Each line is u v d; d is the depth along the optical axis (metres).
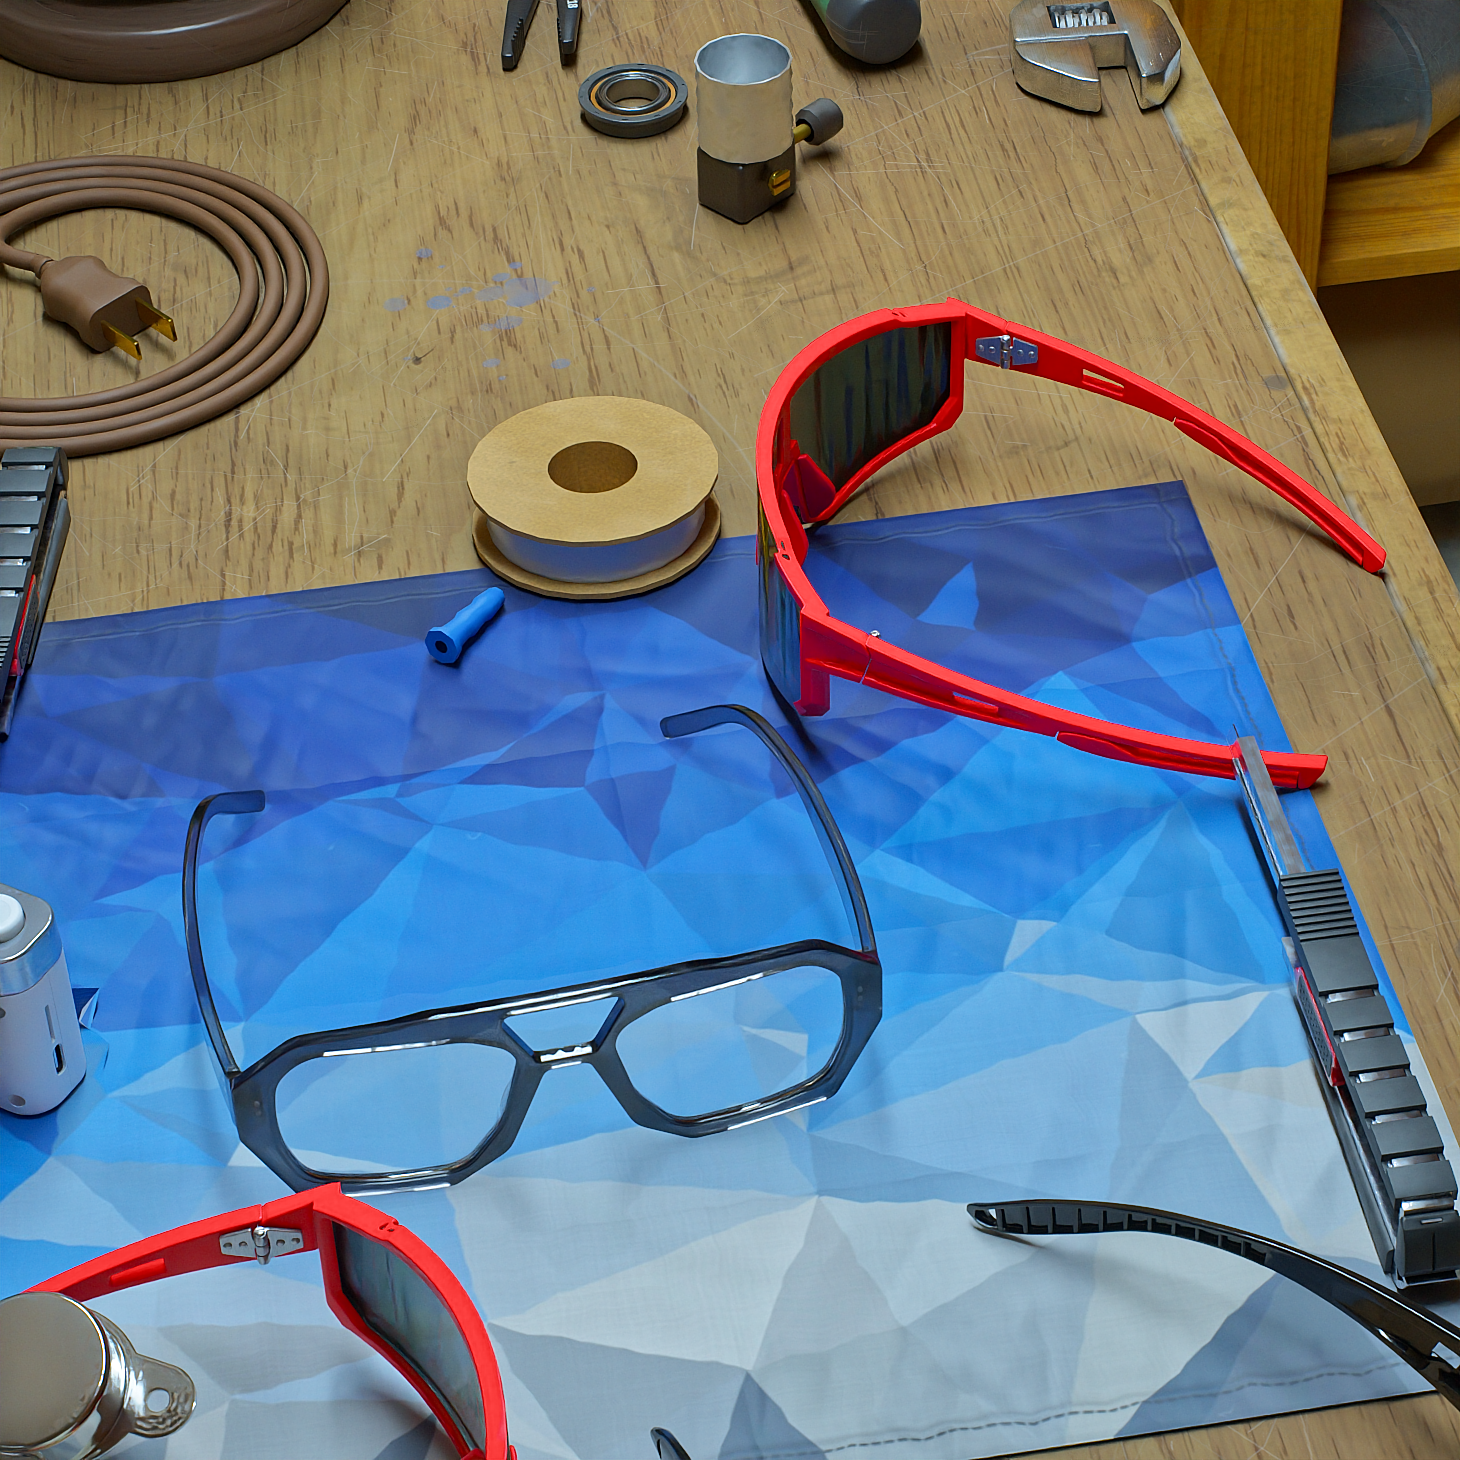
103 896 0.929
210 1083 0.880
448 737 0.969
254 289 1.117
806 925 0.914
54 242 1.147
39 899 0.855
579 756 0.962
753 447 1.060
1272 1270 0.803
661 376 1.086
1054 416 1.067
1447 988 0.894
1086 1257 0.833
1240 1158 0.854
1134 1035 0.884
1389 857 0.928
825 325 1.103
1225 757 0.934
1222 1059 0.877
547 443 1.030
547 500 1.010
